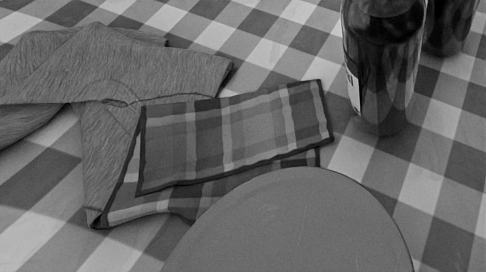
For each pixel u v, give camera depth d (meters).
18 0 0.443
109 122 0.333
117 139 0.326
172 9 0.440
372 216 0.226
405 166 0.331
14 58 0.359
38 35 0.367
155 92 0.360
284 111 0.359
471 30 0.431
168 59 0.375
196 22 0.428
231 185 0.317
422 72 0.392
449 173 0.328
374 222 0.224
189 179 0.315
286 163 0.329
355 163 0.331
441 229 0.301
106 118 0.335
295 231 0.221
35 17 0.428
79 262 0.288
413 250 0.291
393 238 0.218
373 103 0.302
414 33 0.247
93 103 0.342
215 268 0.209
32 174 0.325
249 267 0.209
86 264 0.287
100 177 0.310
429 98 0.373
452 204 0.313
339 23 0.432
